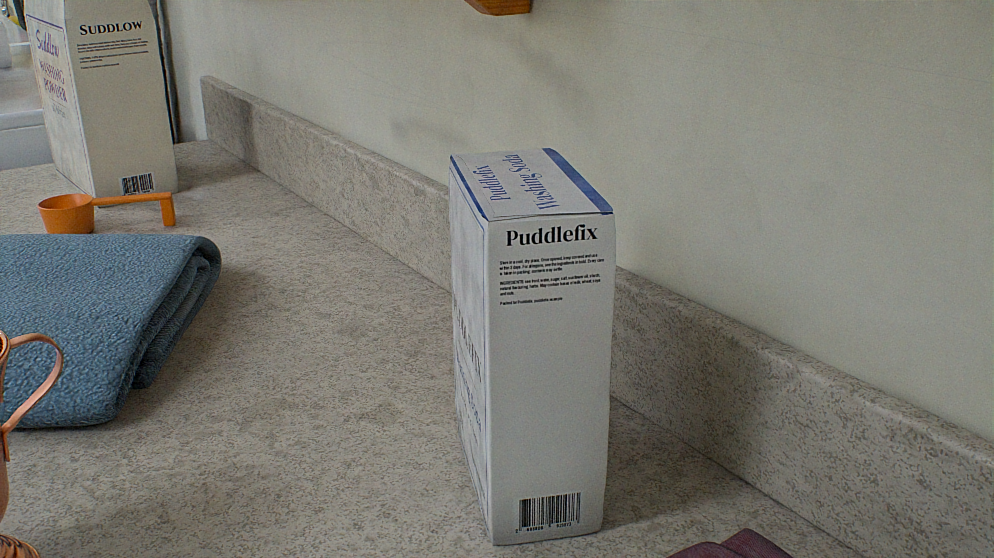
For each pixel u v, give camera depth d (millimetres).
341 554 482
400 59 818
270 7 1052
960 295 418
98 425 602
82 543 491
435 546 488
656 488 533
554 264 429
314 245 909
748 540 413
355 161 897
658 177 570
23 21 2438
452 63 745
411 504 522
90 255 736
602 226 427
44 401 587
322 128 984
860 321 467
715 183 531
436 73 770
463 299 499
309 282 822
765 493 524
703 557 397
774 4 468
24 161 1238
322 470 553
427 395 635
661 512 513
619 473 548
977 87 390
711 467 552
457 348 547
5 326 627
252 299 789
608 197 616
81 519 511
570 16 607
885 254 446
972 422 427
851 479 468
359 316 755
